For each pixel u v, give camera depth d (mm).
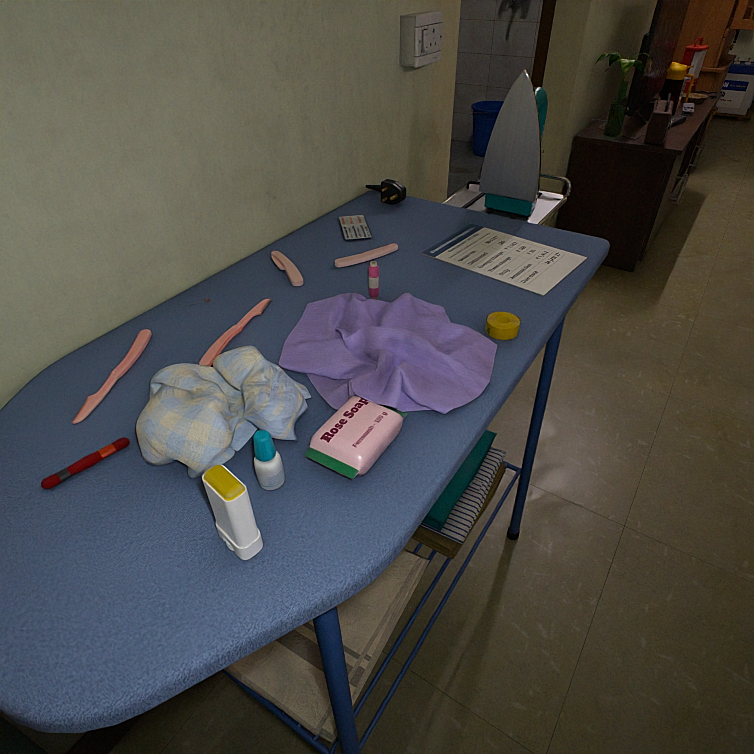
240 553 412
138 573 410
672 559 1293
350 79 940
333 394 561
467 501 1060
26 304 603
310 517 448
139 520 449
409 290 746
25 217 572
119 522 447
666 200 2406
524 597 1223
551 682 1080
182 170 715
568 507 1418
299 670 864
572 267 790
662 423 1662
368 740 1005
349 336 619
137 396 575
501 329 639
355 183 1058
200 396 494
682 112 2486
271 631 381
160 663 358
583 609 1198
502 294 734
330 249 853
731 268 2454
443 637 1154
